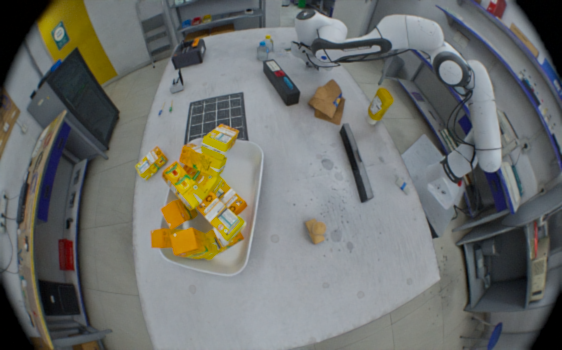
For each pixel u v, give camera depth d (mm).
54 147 582
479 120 308
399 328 923
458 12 608
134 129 1493
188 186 352
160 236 317
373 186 520
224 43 832
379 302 389
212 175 396
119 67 1758
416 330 897
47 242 582
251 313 375
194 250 291
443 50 258
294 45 623
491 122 271
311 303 391
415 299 1011
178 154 530
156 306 351
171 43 1760
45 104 444
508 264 691
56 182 836
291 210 481
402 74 1996
